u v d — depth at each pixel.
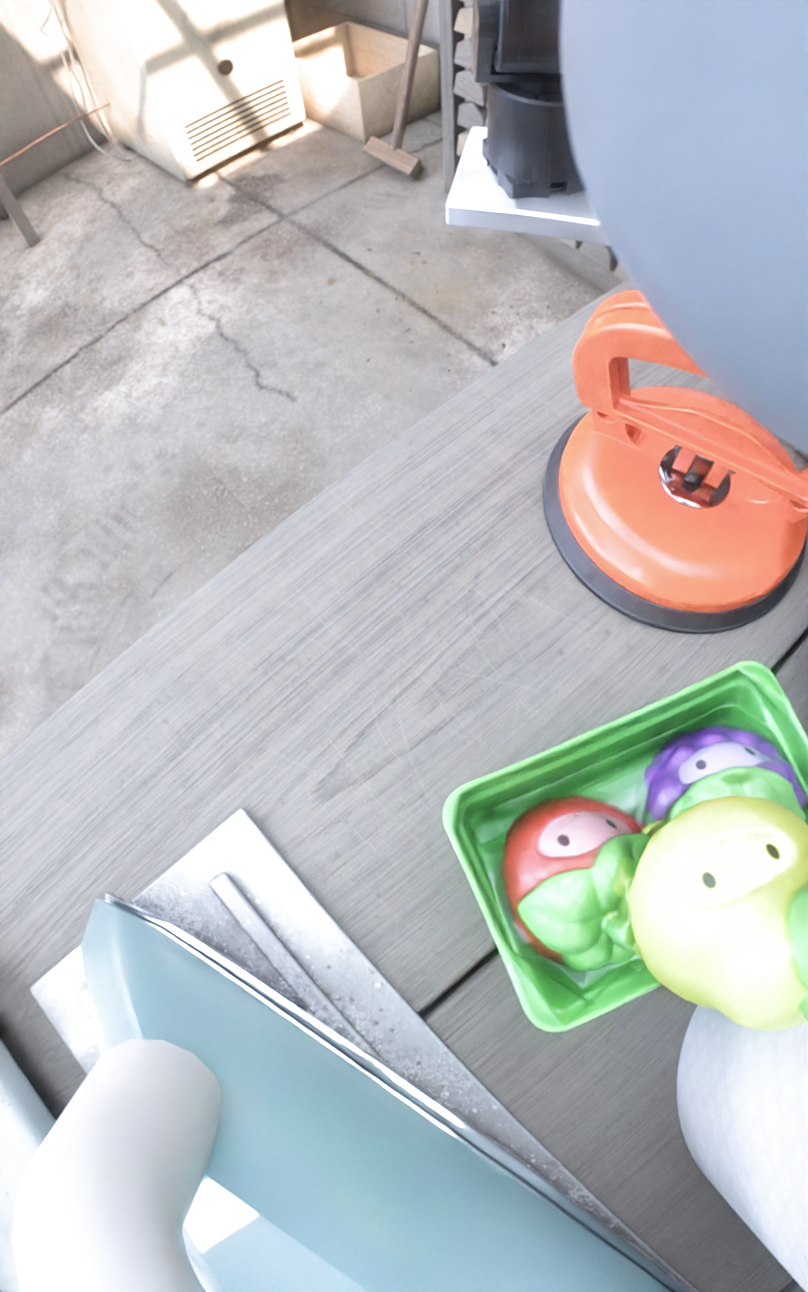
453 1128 0.188
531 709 0.246
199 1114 0.131
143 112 1.353
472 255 1.390
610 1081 0.203
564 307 1.325
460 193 0.320
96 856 0.237
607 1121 0.198
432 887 0.228
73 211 1.576
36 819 0.242
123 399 1.313
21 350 1.396
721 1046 0.177
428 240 1.415
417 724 0.247
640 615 0.251
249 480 1.222
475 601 0.261
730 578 0.236
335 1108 0.162
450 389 1.265
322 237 1.440
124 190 1.586
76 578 1.181
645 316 0.187
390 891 0.229
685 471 0.244
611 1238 0.172
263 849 0.231
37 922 0.229
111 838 0.239
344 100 1.471
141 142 1.510
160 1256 0.085
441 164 1.520
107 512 1.222
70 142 1.622
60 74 1.420
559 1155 0.196
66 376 1.351
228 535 1.188
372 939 0.224
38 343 1.398
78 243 1.518
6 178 1.572
